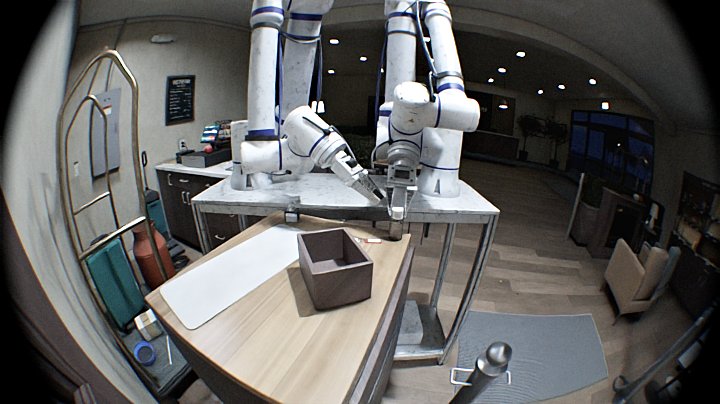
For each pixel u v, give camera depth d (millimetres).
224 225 1827
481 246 919
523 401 811
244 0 1792
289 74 789
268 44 595
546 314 1479
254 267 515
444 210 852
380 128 921
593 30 967
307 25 660
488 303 1712
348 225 753
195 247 2242
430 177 971
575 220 2599
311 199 887
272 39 598
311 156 650
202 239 906
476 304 1715
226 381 302
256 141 673
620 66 1163
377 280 510
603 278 1709
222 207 850
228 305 392
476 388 328
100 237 709
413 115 625
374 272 536
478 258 935
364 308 429
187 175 1823
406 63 829
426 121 640
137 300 950
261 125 663
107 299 672
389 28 806
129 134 1551
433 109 616
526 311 1561
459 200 945
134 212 1781
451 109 611
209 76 2440
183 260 1975
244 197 879
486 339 1363
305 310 414
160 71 1688
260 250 584
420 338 1210
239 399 341
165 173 1973
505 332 1393
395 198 933
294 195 920
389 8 761
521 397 846
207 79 2426
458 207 871
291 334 357
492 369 305
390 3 740
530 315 1502
